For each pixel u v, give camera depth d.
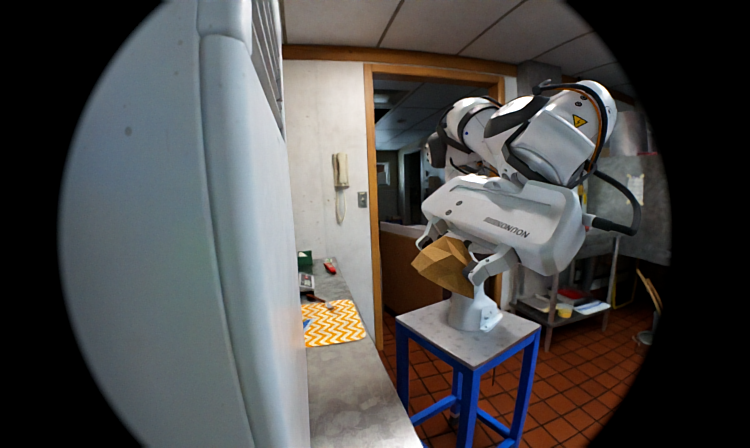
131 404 0.136
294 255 0.452
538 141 0.255
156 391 0.139
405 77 1.871
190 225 0.131
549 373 1.654
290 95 1.686
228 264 0.138
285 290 0.259
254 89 0.157
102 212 0.120
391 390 0.522
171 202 0.127
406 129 4.443
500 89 1.980
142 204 0.124
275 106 0.332
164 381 0.139
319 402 0.496
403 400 1.106
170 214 0.128
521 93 1.982
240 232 0.138
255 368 0.150
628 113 1.826
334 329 0.772
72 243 0.117
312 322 0.814
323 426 0.439
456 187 0.361
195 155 0.126
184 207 0.129
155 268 0.130
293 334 0.301
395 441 0.402
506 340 0.851
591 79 2.109
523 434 1.222
